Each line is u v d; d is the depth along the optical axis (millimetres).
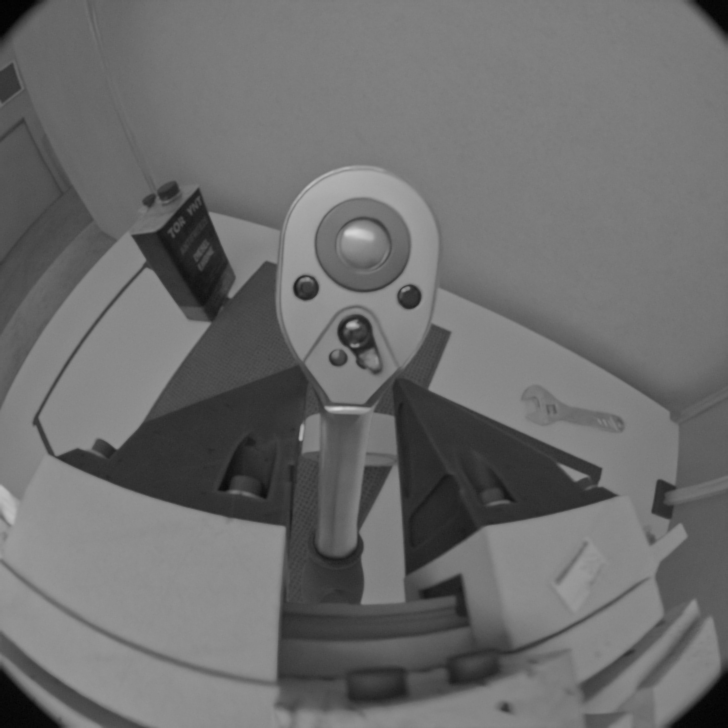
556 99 189
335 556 98
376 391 79
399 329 73
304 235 64
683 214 178
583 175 242
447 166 340
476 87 228
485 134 274
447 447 60
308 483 326
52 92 420
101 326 442
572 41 120
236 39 254
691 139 109
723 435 295
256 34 243
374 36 215
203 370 396
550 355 410
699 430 348
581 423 349
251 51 274
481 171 320
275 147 444
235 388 68
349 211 62
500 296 478
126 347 418
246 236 541
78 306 473
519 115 231
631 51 86
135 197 911
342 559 99
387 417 259
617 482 306
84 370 394
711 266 183
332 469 86
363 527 303
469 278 486
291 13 204
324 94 318
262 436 53
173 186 296
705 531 354
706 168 116
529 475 52
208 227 370
